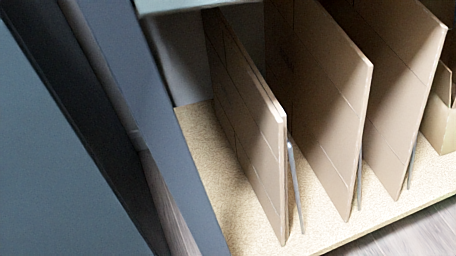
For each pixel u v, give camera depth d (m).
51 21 0.696
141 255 0.758
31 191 0.574
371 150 1.037
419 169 1.091
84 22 0.911
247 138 0.872
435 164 1.111
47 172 0.569
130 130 1.126
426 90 0.802
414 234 1.127
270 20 0.997
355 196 1.003
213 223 0.663
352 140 0.803
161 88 0.477
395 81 0.878
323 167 0.965
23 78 0.484
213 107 1.119
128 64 0.442
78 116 0.605
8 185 0.552
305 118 0.977
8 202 0.566
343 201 0.920
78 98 0.657
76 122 0.576
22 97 0.496
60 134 0.546
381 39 0.881
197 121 1.079
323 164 0.960
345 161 0.855
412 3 0.771
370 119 1.003
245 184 0.977
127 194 0.741
